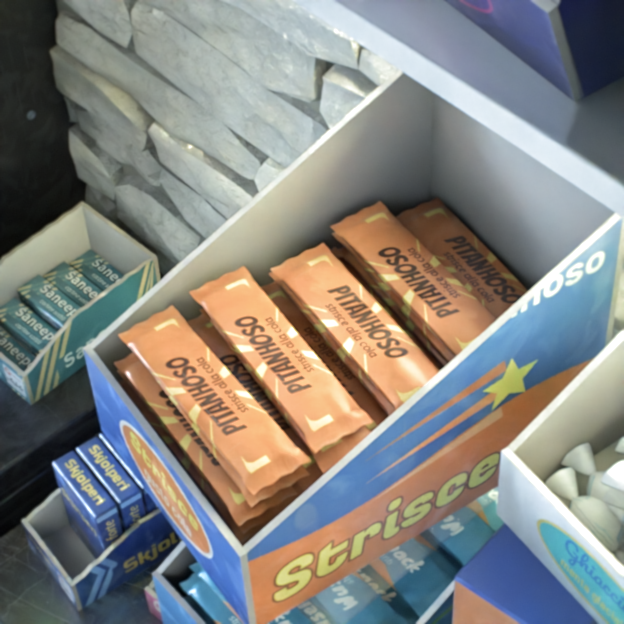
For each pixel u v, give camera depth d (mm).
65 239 1164
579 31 386
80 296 1148
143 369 659
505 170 664
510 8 394
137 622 1033
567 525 576
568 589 600
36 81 1103
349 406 626
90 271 1171
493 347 608
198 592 783
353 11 431
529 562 610
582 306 627
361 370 642
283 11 840
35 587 1053
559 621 592
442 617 737
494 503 810
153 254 1122
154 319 662
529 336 618
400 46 422
